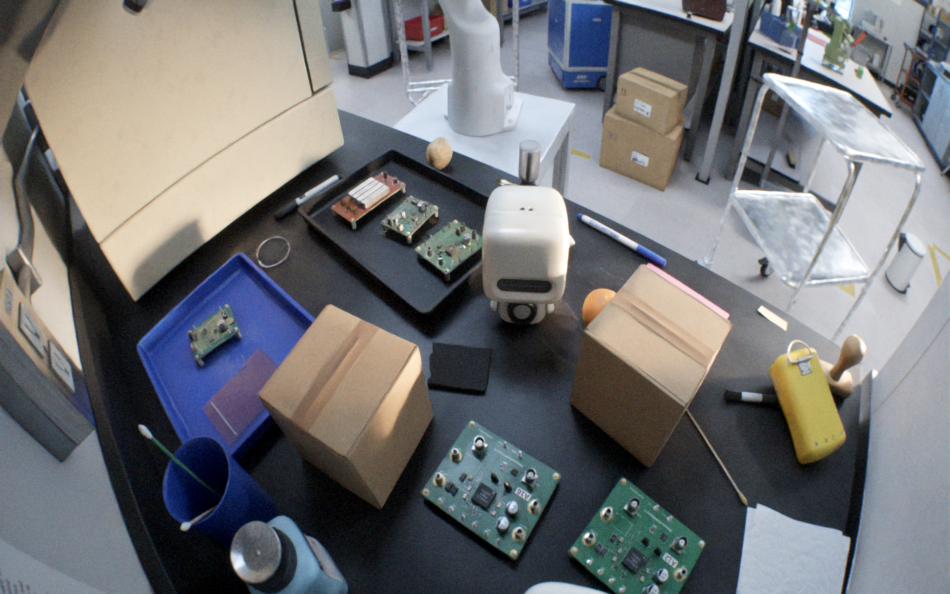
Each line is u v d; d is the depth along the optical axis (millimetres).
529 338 469
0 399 148
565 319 482
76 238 558
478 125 912
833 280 1071
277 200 685
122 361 466
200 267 585
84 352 362
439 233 567
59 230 520
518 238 383
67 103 329
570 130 1048
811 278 1094
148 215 488
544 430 396
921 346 273
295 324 495
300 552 252
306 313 476
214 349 474
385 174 661
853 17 4367
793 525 292
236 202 610
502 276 406
